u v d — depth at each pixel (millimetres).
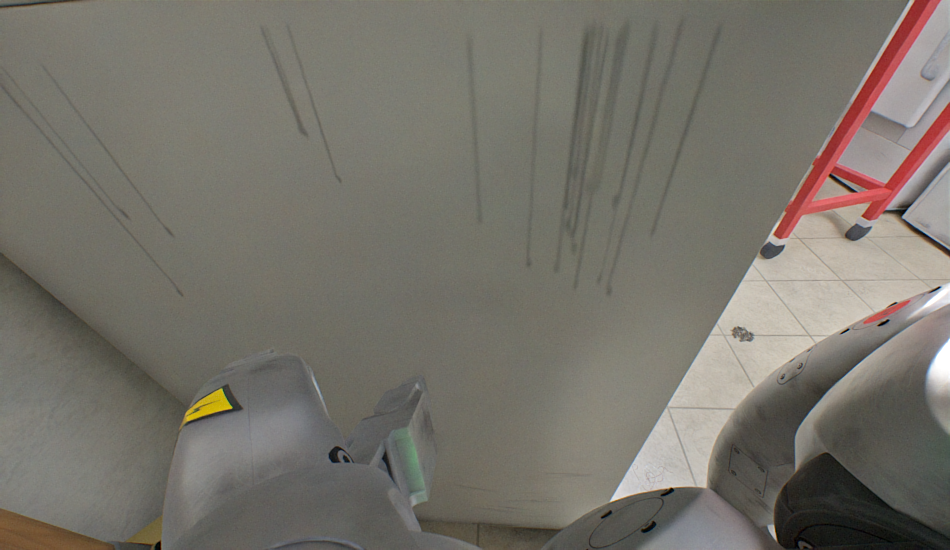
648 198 219
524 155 206
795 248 1288
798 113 182
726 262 247
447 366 355
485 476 550
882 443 109
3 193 248
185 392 428
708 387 919
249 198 238
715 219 225
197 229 258
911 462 103
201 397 102
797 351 978
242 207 243
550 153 204
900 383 113
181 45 179
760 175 205
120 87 195
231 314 322
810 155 195
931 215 1245
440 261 264
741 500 358
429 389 387
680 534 131
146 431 419
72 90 198
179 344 360
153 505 427
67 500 343
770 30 160
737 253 242
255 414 90
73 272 298
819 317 1057
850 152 1513
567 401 385
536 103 187
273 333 337
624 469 497
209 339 351
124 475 395
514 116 192
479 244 251
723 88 176
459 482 575
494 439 460
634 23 161
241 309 316
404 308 301
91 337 364
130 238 268
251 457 79
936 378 106
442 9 162
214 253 273
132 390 404
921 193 1326
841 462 121
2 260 300
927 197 1257
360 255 265
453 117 194
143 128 210
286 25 171
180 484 76
